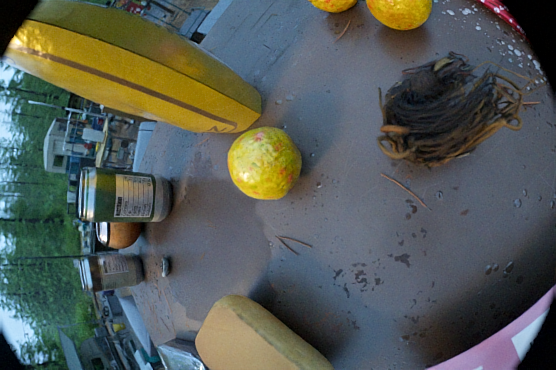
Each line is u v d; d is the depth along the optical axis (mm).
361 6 117
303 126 149
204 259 208
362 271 118
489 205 73
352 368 110
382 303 107
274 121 164
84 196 155
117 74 81
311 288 137
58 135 3194
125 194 192
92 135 1421
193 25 2010
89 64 66
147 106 118
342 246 127
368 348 107
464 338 69
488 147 73
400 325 98
